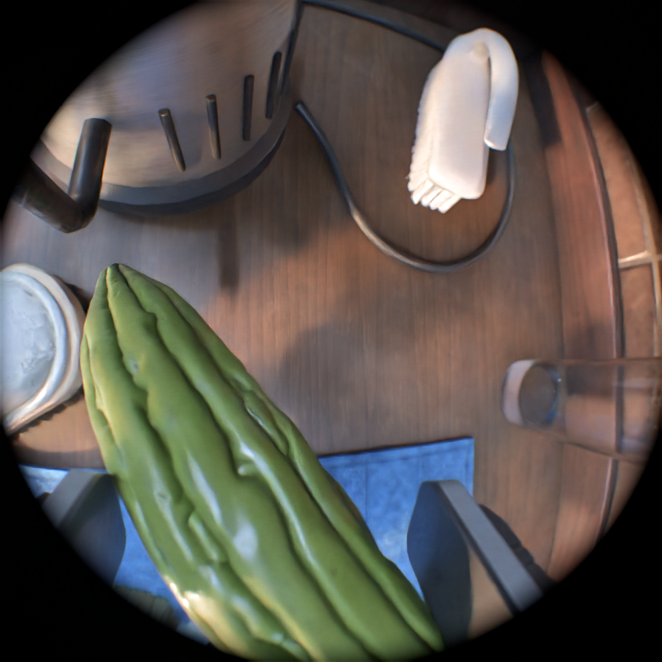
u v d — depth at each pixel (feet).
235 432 0.169
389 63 0.759
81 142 0.287
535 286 0.848
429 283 0.741
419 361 0.719
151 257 0.567
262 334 0.619
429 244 0.749
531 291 0.842
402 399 0.700
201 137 0.395
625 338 0.728
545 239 0.877
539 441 0.820
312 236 0.663
